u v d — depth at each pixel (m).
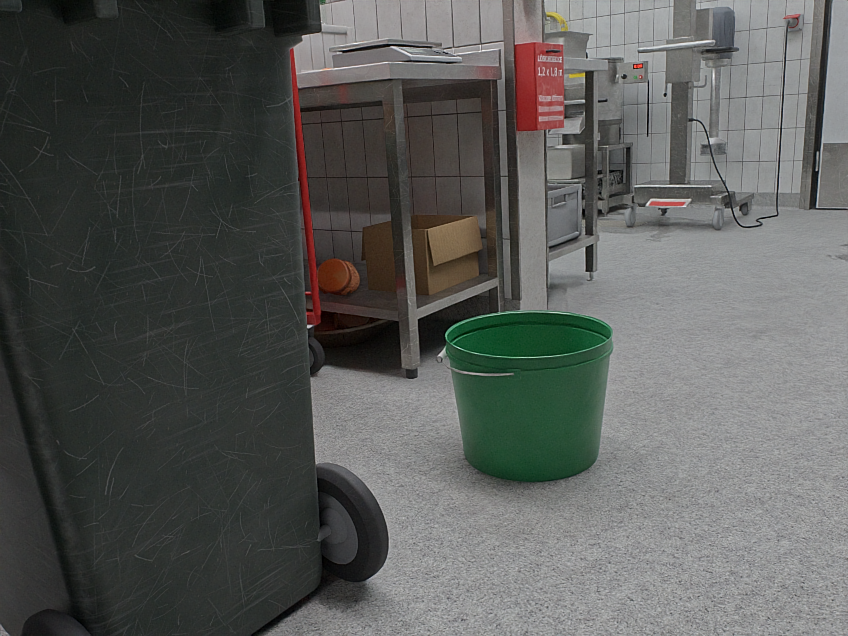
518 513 1.360
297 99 1.971
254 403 0.993
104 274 0.801
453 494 1.444
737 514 1.310
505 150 2.356
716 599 1.090
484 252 2.503
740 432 1.632
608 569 1.177
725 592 1.104
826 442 1.559
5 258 0.723
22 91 0.710
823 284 2.857
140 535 0.881
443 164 2.510
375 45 2.022
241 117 0.913
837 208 4.727
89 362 0.801
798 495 1.359
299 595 1.115
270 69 0.938
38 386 0.766
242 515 1.003
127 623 0.884
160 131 0.830
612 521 1.314
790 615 1.045
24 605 0.974
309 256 2.083
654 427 1.686
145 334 0.850
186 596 0.948
